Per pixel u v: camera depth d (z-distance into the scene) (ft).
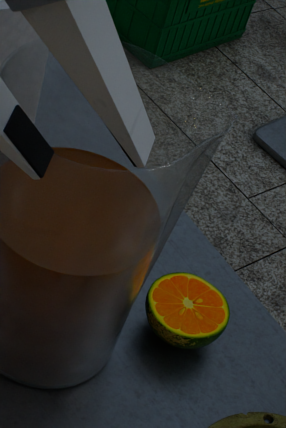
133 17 7.171
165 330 2.061
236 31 7.775
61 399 1.976
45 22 1.100
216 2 7.240
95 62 1.139
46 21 1.098
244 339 2.218
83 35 1.106
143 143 1.287
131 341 2.134
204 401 2.061
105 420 1.965
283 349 2.224
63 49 1.133
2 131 1.322
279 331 2.263
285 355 2.212
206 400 2.064
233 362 2.160
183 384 2.081
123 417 1.981
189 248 2.392
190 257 2.370
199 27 7.327
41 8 1.082
